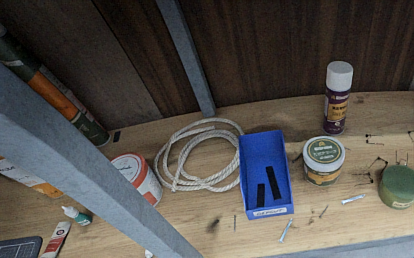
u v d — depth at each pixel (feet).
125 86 2.194
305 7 1.864
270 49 2.159
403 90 2.780
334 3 1.863
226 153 2.313
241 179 1.851
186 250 1.413
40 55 1.874
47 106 0.566
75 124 2.140
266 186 2.141
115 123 2.537
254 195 2.107
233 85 2.452
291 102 2.598
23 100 0.516
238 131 2.428
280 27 1.985
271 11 1.857
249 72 2.348
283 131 2.414
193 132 2.412
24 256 1.908
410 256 2.580
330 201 2.085
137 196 0.949
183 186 2.172
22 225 2.045
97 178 0.714
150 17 1.756
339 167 1.984
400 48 2.284
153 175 1.992
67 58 1.909
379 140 2.363
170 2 1.561
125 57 1.968
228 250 1.924
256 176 2.185
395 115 2.519
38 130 0.535
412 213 2.036
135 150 2.380
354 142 2.349
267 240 1.953
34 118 0.531
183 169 2.251
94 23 1.740
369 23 2.038
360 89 2.723
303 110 2.540
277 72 2.400
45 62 1.917
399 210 2.048
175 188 2.101
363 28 2.074
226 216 2.041
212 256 1.906
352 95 2.649
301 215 2.036
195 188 2.123
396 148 2.323
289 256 1.949
